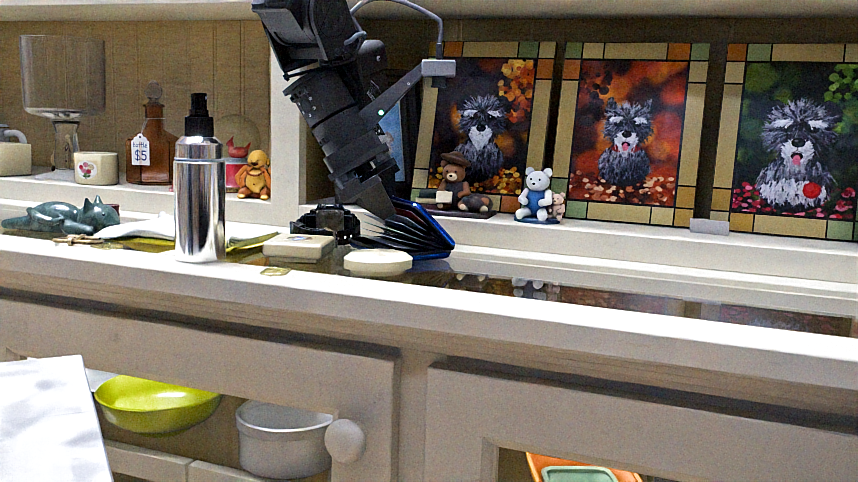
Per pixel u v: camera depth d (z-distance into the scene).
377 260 0.774
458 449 0.731
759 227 0.922
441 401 0.731
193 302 0.810
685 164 0.955
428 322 0.680
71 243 0.868
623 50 0.991
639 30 1.048
